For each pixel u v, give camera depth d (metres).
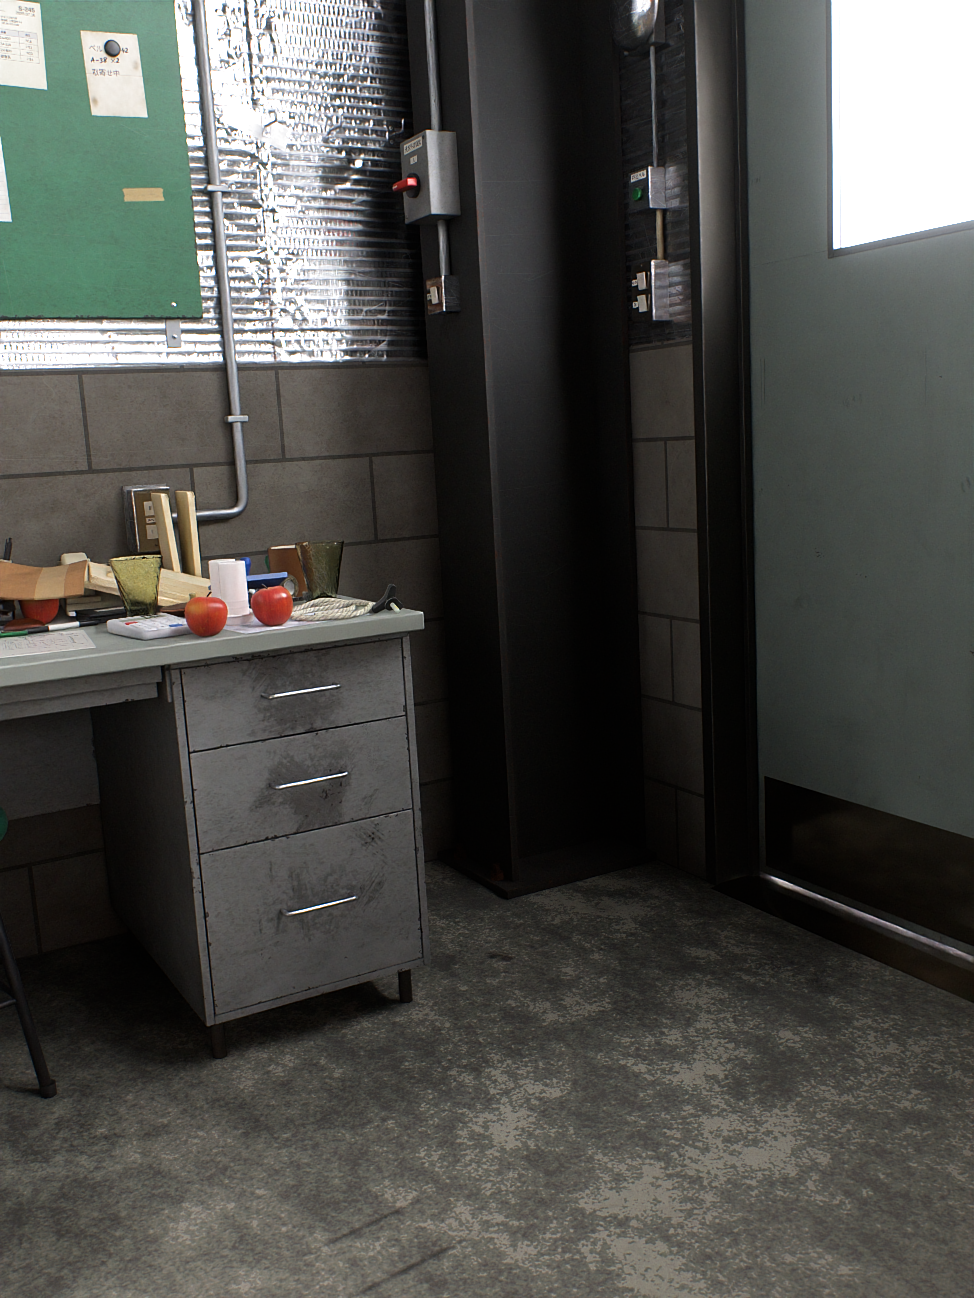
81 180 2.420
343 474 2.786
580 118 2.780
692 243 2.539
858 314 2.333
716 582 2.646
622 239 2.729
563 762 2.972
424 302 2.793
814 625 2.543
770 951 2.399
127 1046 2.158
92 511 2.524
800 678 2.599
